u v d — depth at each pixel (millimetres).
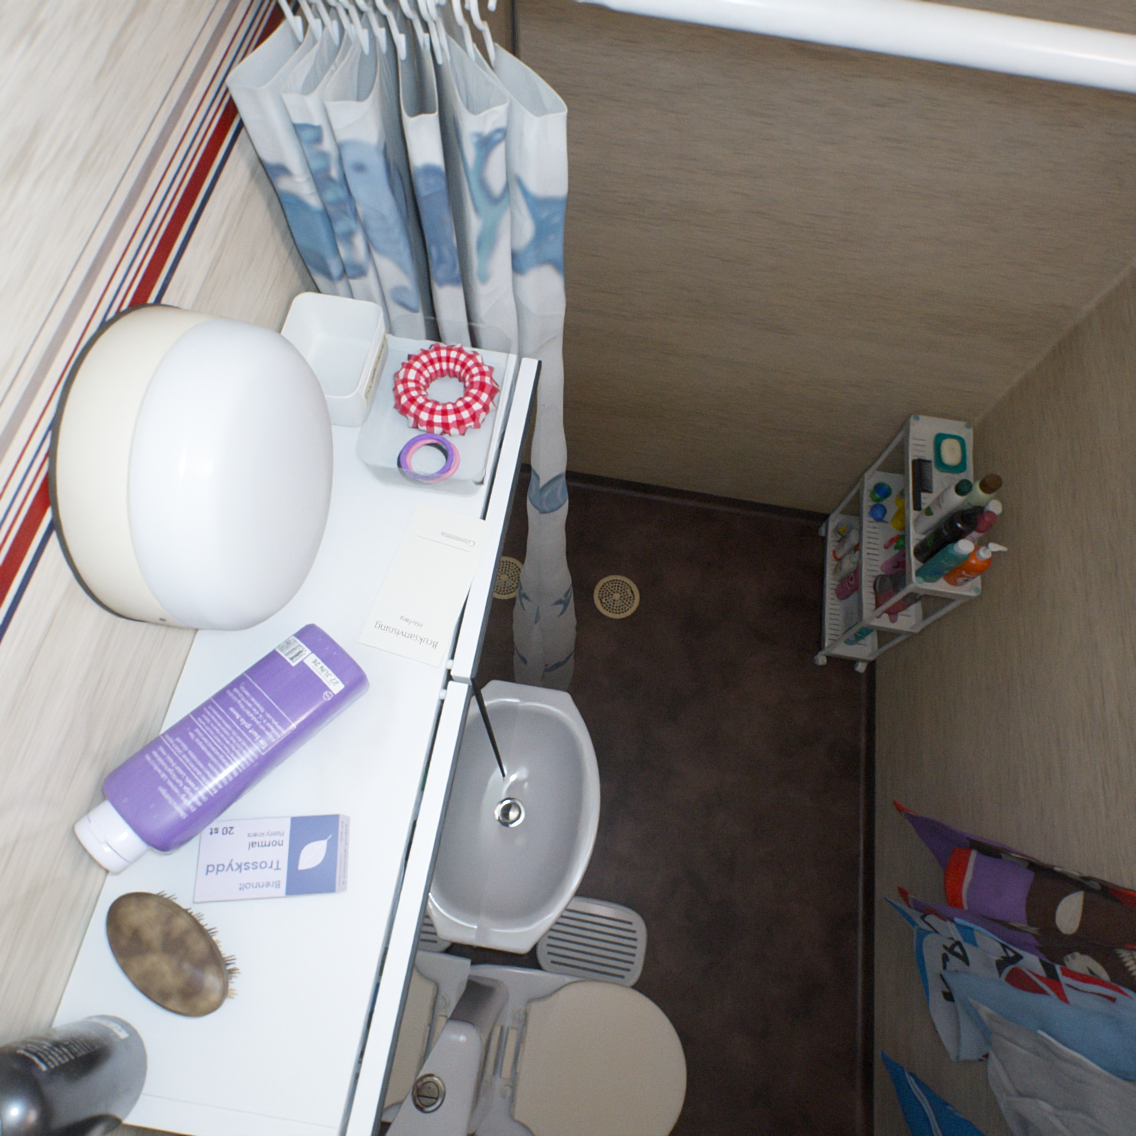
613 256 1676
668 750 2331
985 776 1694
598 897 2160
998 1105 1466
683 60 1256
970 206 1420
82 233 360
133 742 477
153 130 399
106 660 434
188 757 443
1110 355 1505
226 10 446
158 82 396
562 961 1959
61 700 401
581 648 2443
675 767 2312
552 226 537
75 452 362
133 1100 418
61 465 363
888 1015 1948
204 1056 437
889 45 403
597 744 2327
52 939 428
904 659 2199
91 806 444
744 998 2082
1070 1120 1177
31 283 334
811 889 2198
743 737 2359
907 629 2072
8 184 314
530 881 1424
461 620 694
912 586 1817
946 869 1622
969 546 1665
